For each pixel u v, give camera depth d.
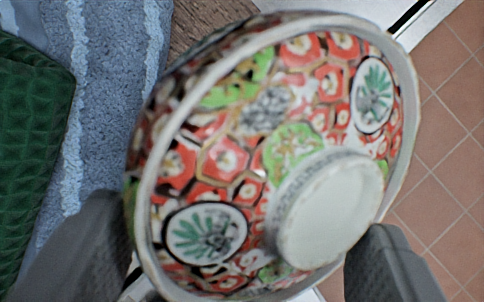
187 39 0.216
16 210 0.157
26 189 0.156
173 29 0.215
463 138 1.178
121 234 0.111
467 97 1.175
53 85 0.150
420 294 0.090
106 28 0.171
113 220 0.101
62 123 0.160
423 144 1.168
